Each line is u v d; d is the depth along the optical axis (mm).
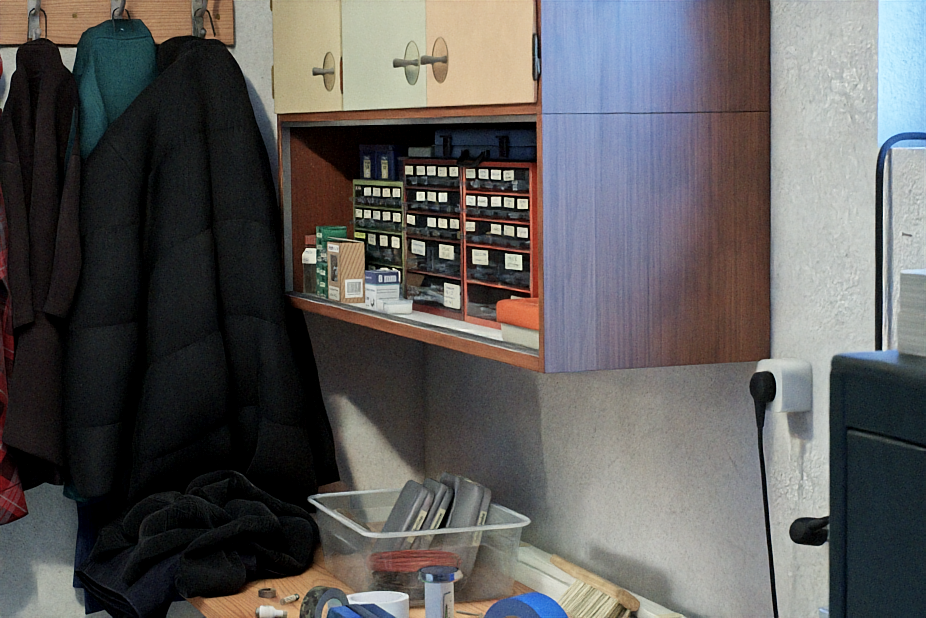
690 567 3005
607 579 3276
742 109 2714
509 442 3636
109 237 3574
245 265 3620
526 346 2772
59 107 3671
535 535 3544
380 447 4017
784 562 2748
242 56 3858
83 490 3572
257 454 3656
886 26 2484
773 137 2726
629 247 2670
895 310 2473
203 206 3603
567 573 3241
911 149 2426
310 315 3945
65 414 3593
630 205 2666
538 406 3507
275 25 3691
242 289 3622
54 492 3794
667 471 3061
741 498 2851
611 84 2643
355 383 3989
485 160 3119
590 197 2645
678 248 2696
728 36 2698
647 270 2682
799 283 2680
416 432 4042
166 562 3410
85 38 3699
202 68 3695
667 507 3066
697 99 2689
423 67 2986
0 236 3546
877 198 2467
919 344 1348
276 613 3200
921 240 2415
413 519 3511
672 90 2675
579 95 2628
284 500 3747
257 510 3517
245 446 3708
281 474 3680
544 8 2602
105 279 3560
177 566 3401
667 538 3070
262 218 3633
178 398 3591
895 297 2472
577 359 2655
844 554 1374
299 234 3750
